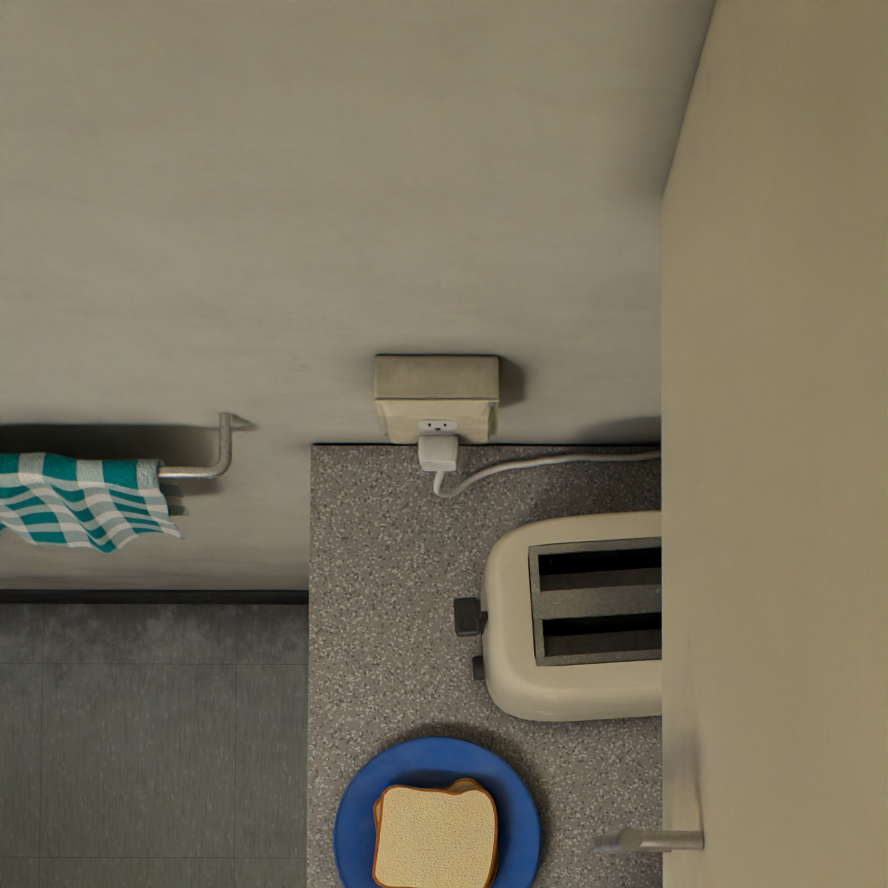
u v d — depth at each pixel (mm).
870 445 435
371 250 1041
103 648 2415
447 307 1146
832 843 481
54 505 1529
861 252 446
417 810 1458
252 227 1004
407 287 1107
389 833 1457
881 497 423
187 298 1130
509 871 1474
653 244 1029
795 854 538
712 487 736
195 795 2403
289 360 1267
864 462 442
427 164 913
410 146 891
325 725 1495
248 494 1724
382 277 1088
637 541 1311
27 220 994
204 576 2212
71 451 1548
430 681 1497
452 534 1505
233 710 2410
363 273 1081
